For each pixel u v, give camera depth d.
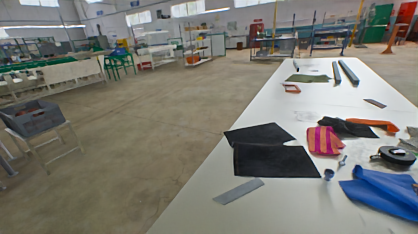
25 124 1.858
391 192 0.535
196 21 14.015
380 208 0.509
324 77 1.749
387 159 0.674
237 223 0.513
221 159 0.780
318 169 0.673
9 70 5.936
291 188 0.606
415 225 0.464
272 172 0.678
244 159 0.759
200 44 10.324
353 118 0.976
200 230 0.505
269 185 0.627
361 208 0.520
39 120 1.888
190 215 0.550
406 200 0.504
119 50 6.649
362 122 0.929
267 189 0.612
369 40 9.631
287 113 1.124
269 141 0.864
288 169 0.684
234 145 0.786
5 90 4.495
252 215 0.531
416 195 0.527
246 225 0.506
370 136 0.821
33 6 17.936
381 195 0.545
